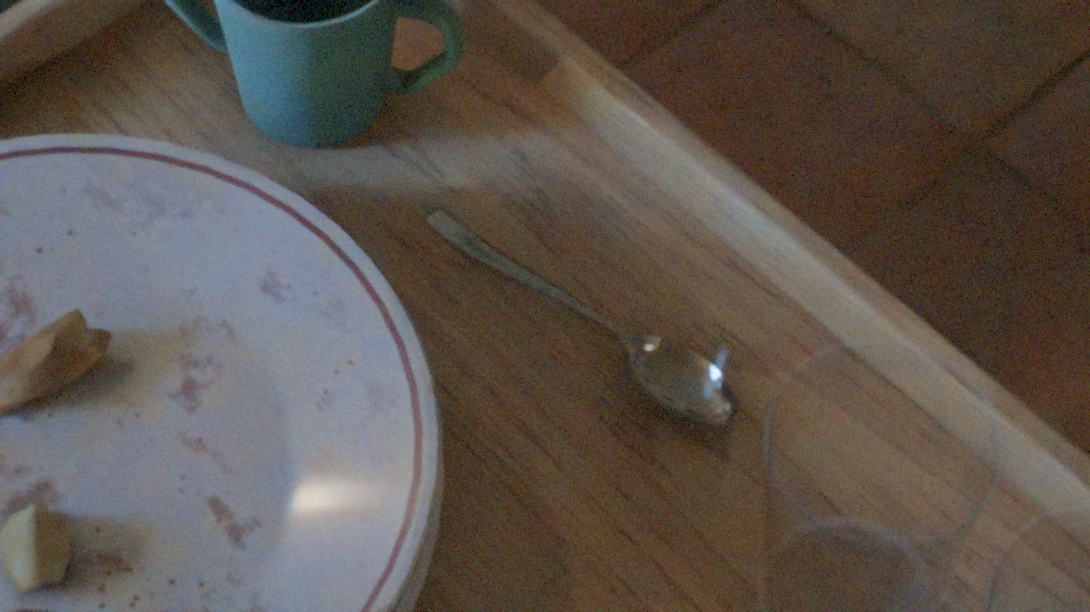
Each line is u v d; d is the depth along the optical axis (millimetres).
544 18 988
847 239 1890
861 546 897
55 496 865
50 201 922
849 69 1978
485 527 897
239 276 910
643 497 905
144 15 1021
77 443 876
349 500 859
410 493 853
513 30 995
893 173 1923
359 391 881
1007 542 899
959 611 883
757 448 918
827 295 934
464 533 895
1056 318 1855
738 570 890
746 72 1973
